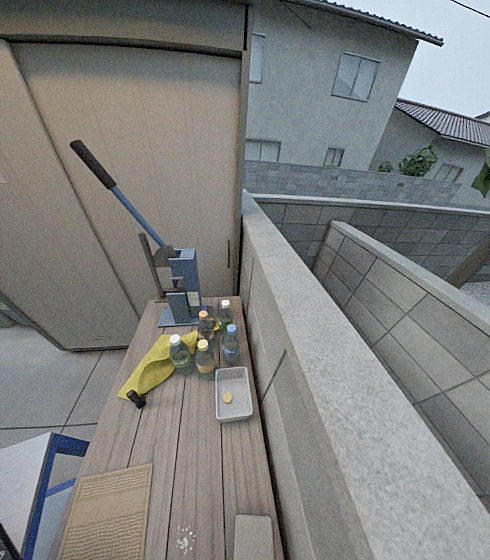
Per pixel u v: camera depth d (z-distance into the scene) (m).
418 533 0.129
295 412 0.308
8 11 0.366
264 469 0.431
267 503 0.382
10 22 0.378
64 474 0.848
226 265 1.052
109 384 1.240
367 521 0.137
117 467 0.411
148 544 0.320
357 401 0.217
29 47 0.432
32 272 0.874
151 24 0.429
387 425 0.196
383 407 0.212
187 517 0.356
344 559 0.172
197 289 0.697
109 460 0.420
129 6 0.401
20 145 0.552
